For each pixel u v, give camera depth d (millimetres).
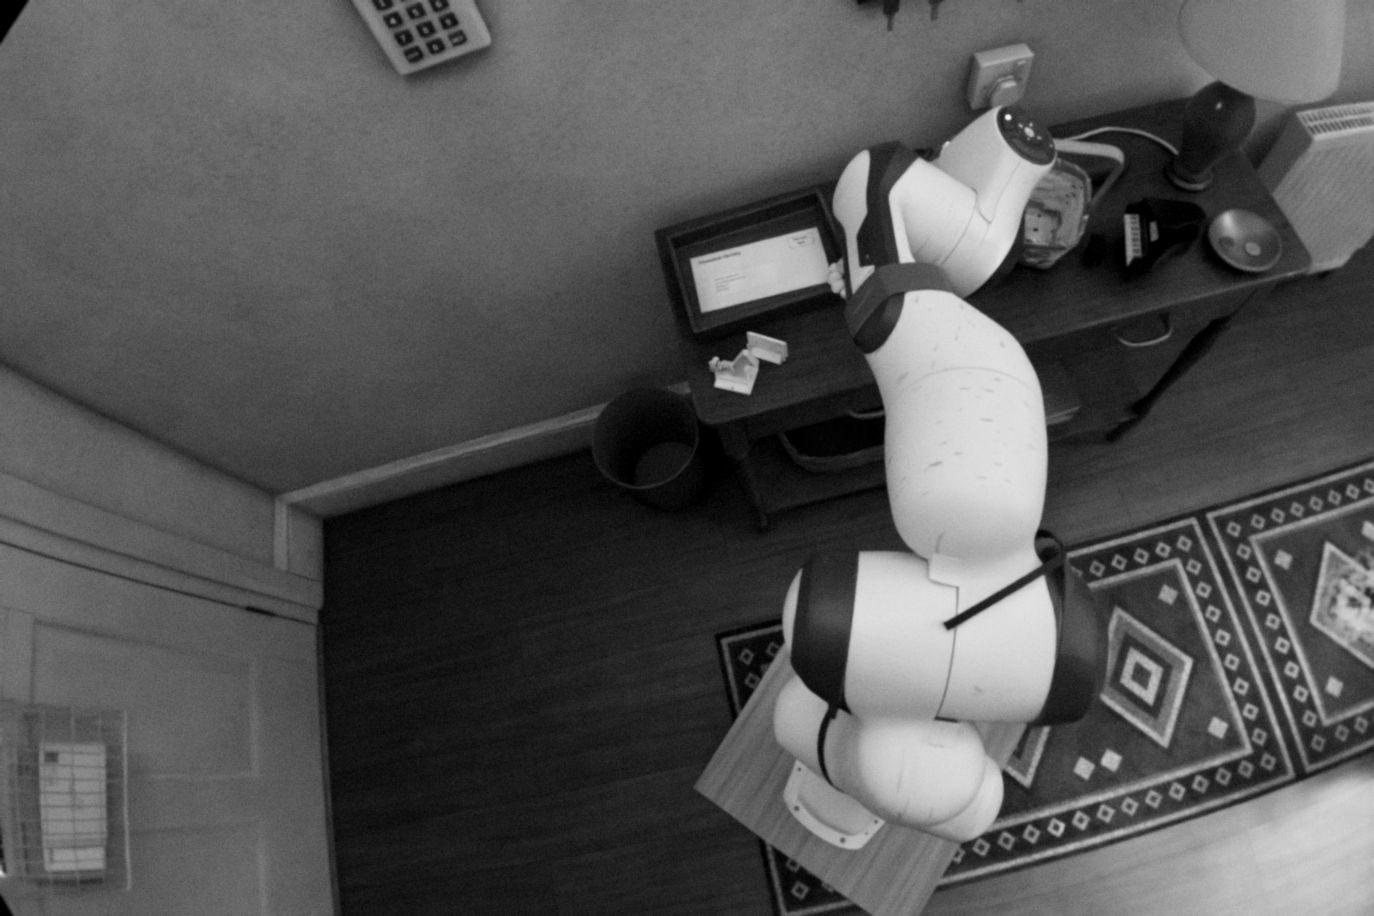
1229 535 1633
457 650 1865
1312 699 1473
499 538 1957
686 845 1612
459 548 1966
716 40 943
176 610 1468
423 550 1983
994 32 1008
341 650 1920
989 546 426
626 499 1934
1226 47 804
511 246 1234
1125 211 1037
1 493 1088
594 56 928
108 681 1249
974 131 634
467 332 1434
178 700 1410
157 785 1286
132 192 926
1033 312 1063
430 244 1185
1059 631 426
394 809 1746
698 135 1095
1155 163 1119
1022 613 430
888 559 475
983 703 437
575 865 1634
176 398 1399
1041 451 443
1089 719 1555
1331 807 1388
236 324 1245
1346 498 1606
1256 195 1069
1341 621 1515
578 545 1911
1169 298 1034
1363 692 1452
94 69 741
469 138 1006
